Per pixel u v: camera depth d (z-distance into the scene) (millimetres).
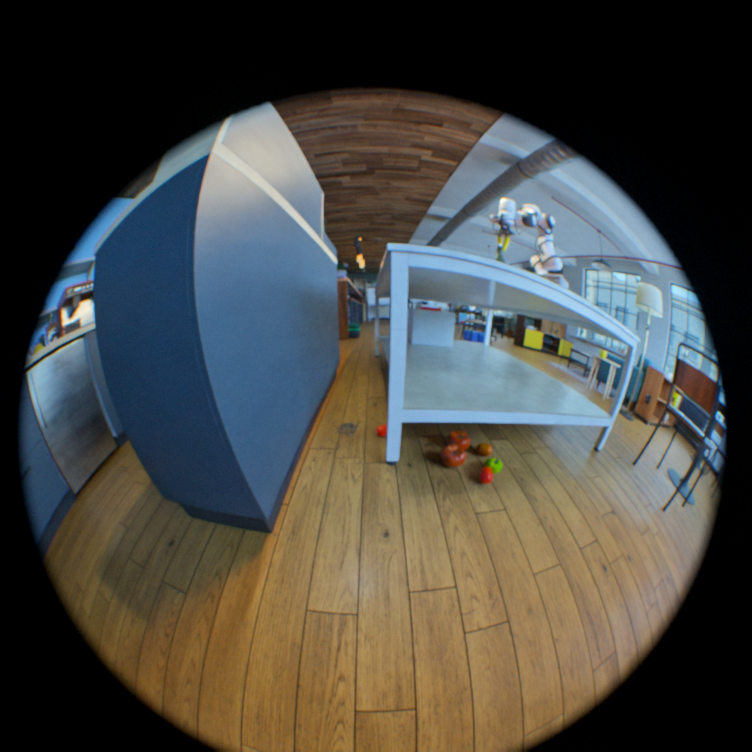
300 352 699
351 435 945
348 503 637
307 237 573
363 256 5643
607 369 1715
